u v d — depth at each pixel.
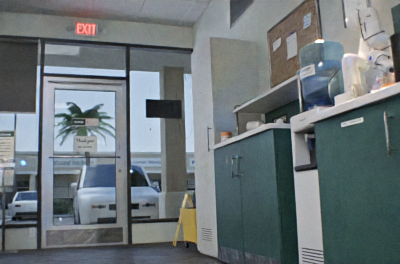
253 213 2.896
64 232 5.172
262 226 2.764
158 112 5.716
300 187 2.442
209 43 3.952
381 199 1.666
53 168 5.262
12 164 4.781
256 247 2.842
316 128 2.110
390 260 1.608
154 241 5.470
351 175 1.847
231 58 3.984
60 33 5.503
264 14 3.949
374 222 1.701
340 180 1.920
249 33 4.262
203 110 4.090
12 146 4.804
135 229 5.418
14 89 5.193
